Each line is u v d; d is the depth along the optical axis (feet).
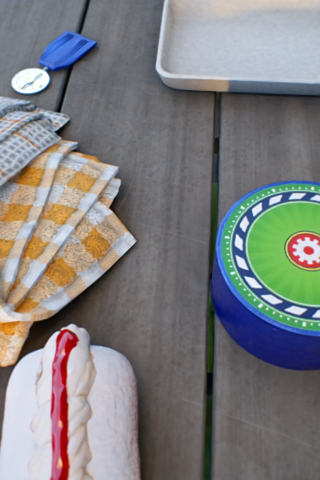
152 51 1.655
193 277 1.198
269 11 1.699
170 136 1.447
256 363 1.086
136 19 1.751
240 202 1.119
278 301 0.986
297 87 1.477
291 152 1.410
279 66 1.581
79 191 1.252
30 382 0.919
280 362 1.062
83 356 0.926
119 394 0.924
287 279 1.011
